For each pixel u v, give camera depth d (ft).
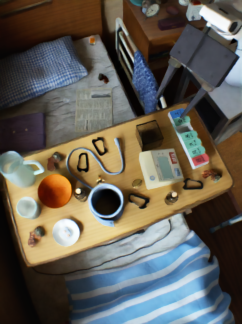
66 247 2.766
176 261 3.721
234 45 5.138
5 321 2.688
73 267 3.685
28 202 2.911
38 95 4.940
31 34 5.278
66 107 4.979
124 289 3.523
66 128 4.779
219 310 3.038
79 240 2.811
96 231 2.868
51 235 2.819
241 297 4.517
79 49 5.664
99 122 4.815
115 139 3.346
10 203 2.954
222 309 3.043
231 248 5.021
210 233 5.175
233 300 4.495
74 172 3.183
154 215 2.975
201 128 3.516
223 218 5.323
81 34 5.853
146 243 3.911
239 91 4.610
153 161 3.052
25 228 2.836
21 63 4.996
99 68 5.433
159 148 3.367
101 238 2.833
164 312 3.025
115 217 2.710
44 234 2.819
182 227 4.028
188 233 3.999
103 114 4.893
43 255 2.706
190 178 3.193
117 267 3.680
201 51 1.821
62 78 4.945
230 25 1.530
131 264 3.681
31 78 4.859
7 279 3.508
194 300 3.081
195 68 1.859
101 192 2.873
